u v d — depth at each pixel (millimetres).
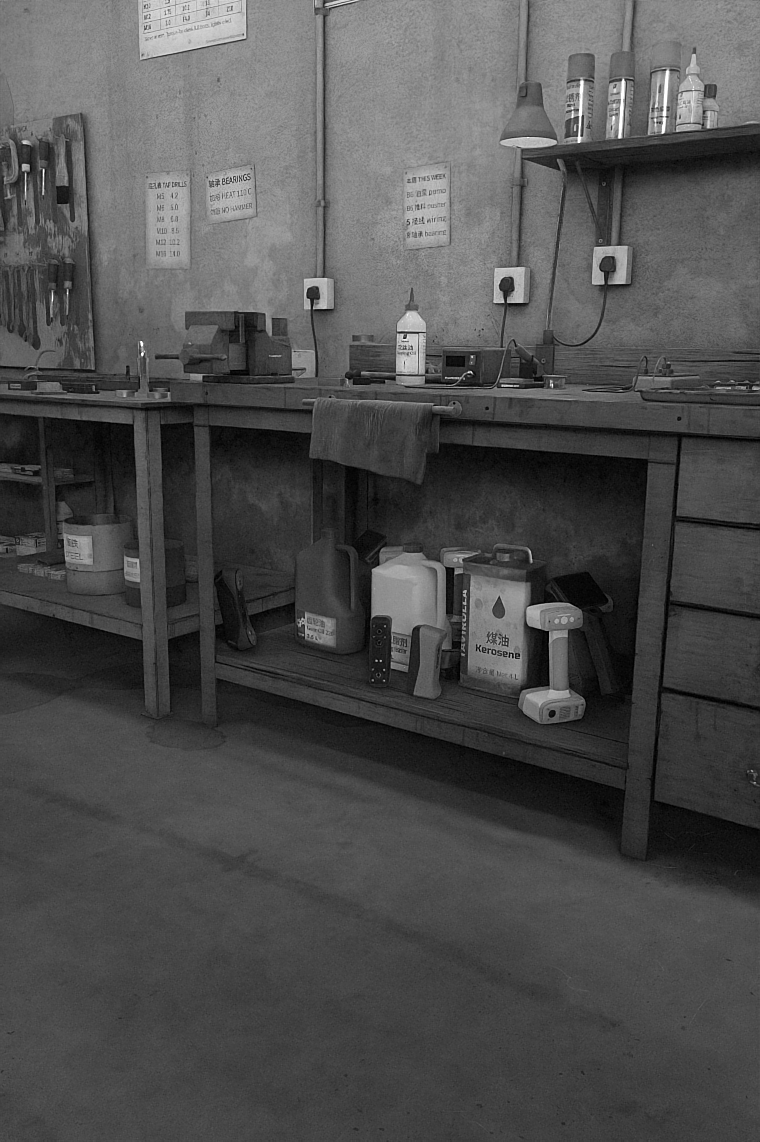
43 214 3578
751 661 1715
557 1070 1350
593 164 2360
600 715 2123
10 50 3585
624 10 2330
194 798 2140
